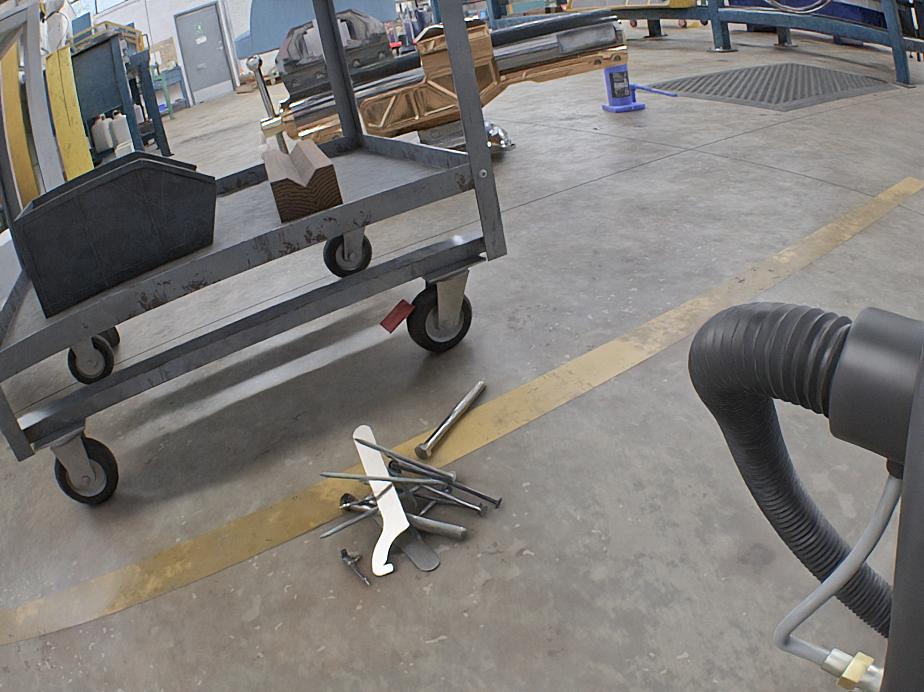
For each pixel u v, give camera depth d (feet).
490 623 1.673
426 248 2.896
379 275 2.721
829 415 0.520
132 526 2.272
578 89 9.600
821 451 1.951
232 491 2.396
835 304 2.747
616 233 3.982
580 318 3.107
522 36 5.841
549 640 1.583
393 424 2.620
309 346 3.385
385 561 1.920
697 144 5.620
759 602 1.508
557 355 2.851
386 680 1.546
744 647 1.392
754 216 3.862
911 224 3.372
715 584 1.612
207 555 2.080
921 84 9.172
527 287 3.520
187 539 2.172
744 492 1.895
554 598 1.710
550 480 2.155
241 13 36.753
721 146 5.458
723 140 5.642
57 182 3.335
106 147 12.506
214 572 2.000
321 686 1.547
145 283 2.137
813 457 1.939
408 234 4.682
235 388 3.130
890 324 0.483
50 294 2.356
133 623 1.794
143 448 2.777
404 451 2.444
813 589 1.477
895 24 7.918
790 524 1.116
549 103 8.762
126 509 2.375
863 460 1.845
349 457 2.474
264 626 1.768
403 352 3.137
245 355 3.439
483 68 5.894
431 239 4.491
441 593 1.803
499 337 3.091
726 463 2.033
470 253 2.902
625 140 6.116
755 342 0.621
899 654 0.233
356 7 7.708
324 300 2.632
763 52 12.502
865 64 11.096
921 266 2.877
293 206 2.737
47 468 2.739
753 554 1.666
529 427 2.437
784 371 0.578
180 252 2.642
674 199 4.367
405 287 3.831
